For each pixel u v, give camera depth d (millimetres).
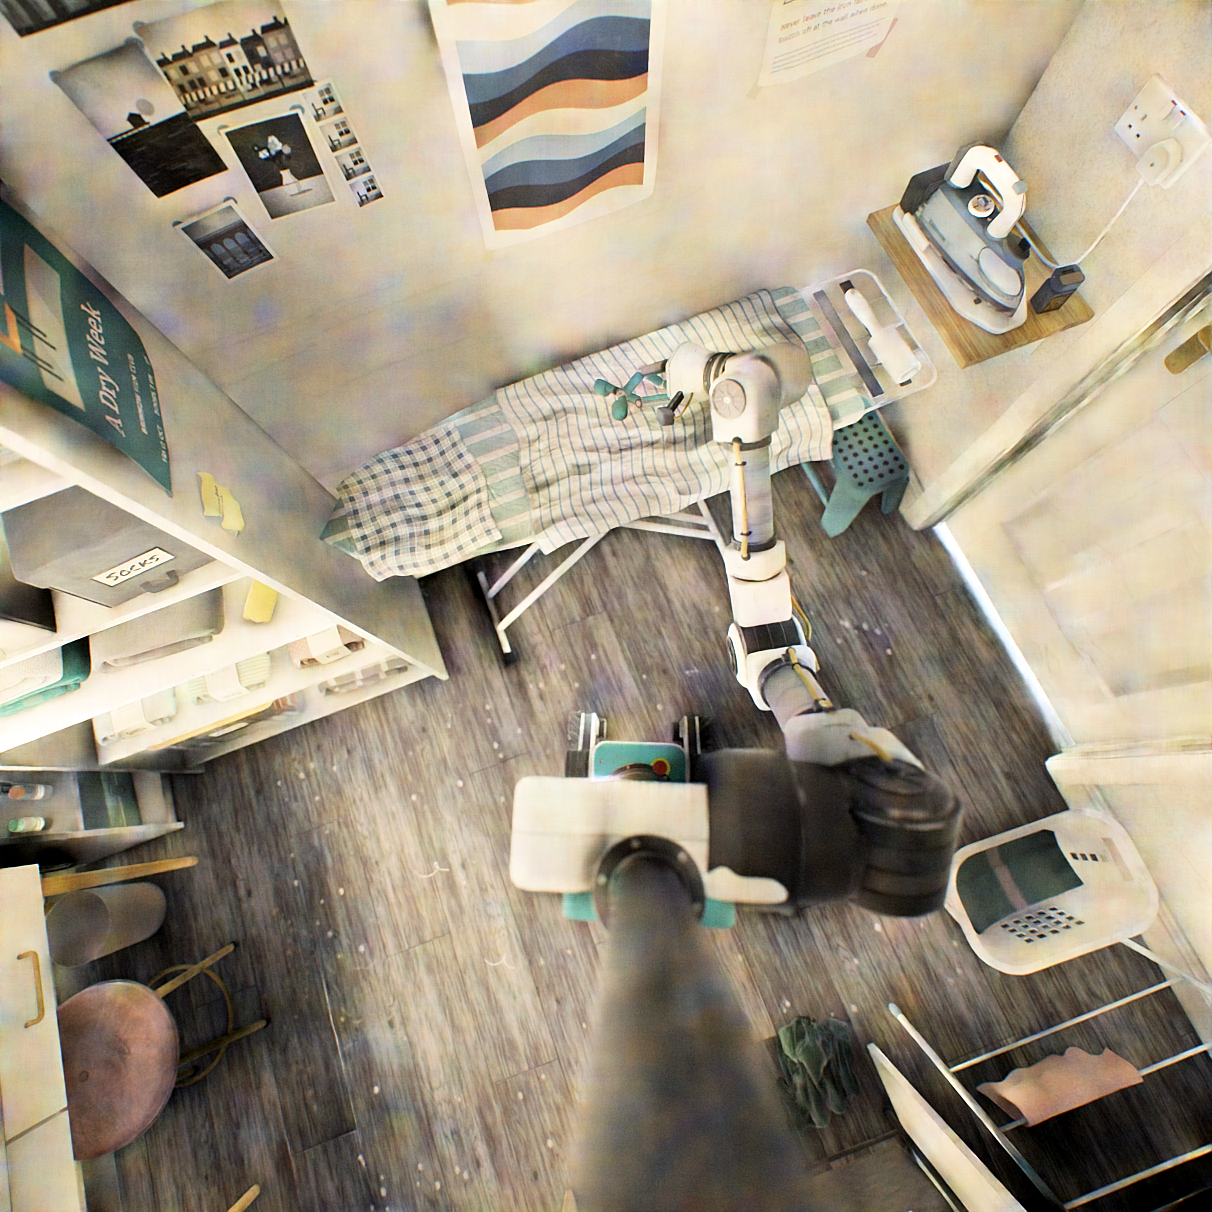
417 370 1274
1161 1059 1646
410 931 1865
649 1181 99
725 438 785
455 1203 1682
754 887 494
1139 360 1254
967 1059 1678
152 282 919
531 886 511
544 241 1097
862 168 1203
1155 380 1242
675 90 934
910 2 939
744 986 1762
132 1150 1773
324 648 1596
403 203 945
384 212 947
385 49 761
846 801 508
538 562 2134
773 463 1271
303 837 1959
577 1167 121
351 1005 1826
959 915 1564
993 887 1757
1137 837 1624
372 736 2024
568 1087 1731
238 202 861
